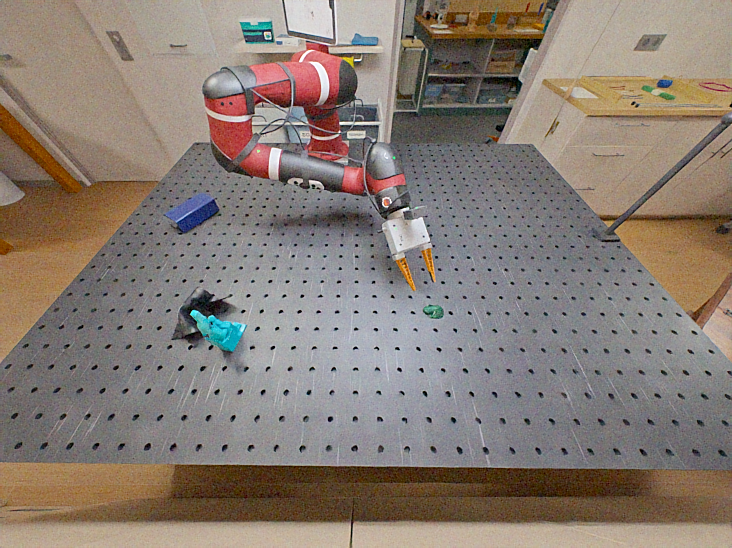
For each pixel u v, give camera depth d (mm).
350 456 480
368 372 577
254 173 713
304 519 603
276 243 834
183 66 1776
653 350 609
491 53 3223
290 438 498
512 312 674
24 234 2097
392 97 2045
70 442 494
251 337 630
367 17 1585
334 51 1500
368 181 689
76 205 2340
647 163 1748
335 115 1049
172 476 1126
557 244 832
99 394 548
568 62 1765
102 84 1925
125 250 814
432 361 593
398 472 1135
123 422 515
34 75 1879
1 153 2264
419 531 489
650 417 521
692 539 430
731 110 1469
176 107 1979
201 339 626
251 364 588
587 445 491
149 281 744
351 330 641
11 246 1987
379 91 1898
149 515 660
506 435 502
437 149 1237
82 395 547
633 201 1999
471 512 684
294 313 672
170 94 1909
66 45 1746
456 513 671
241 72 576
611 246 827
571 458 479
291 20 872
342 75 765
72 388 555
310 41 875
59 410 529
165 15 1561
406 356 600
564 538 439
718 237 2080
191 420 517
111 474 1130
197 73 1808
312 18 816
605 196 1961
